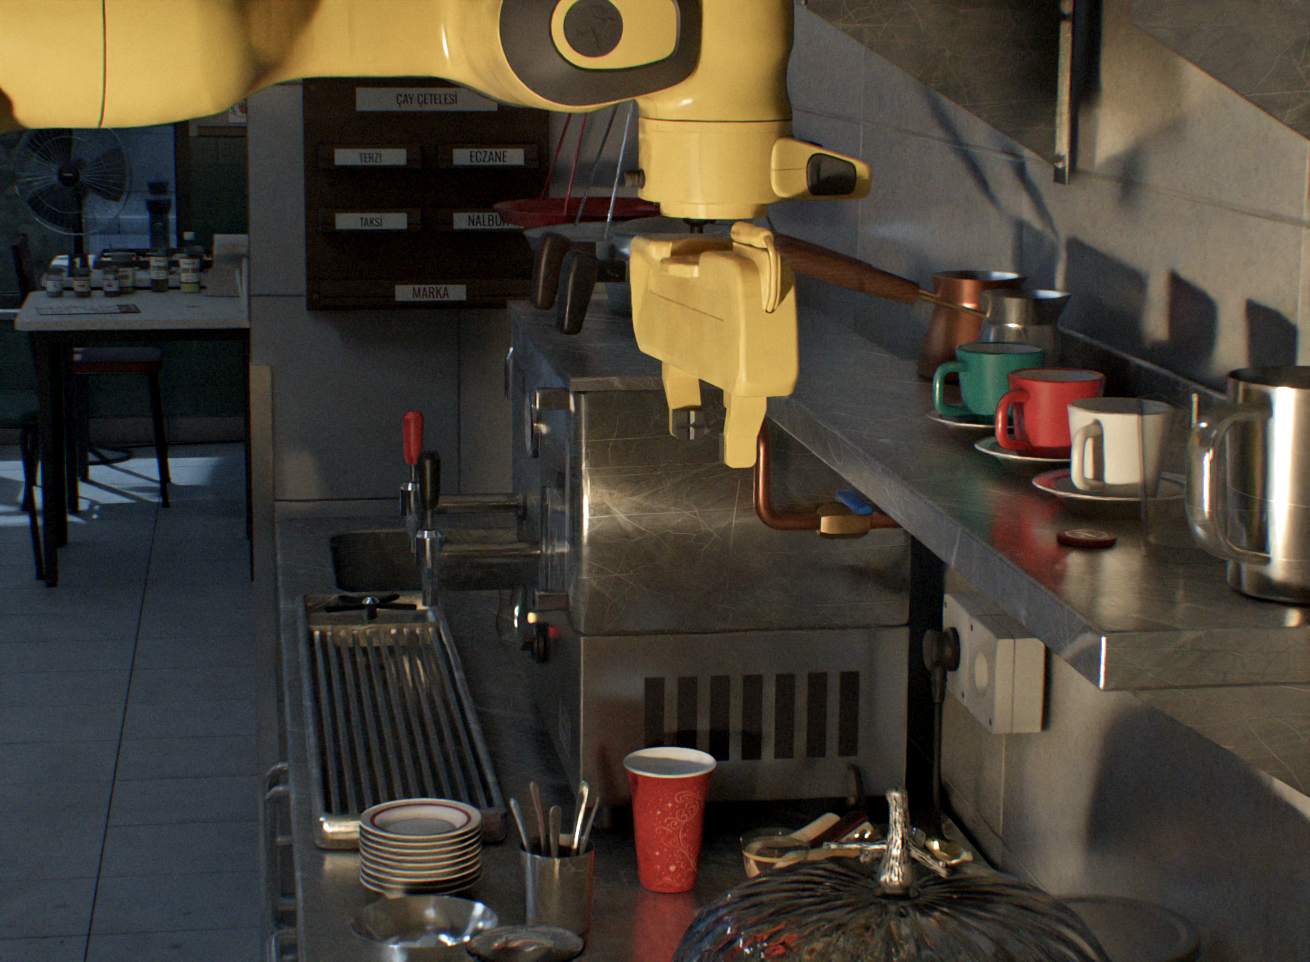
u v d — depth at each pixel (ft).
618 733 7.730
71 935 15.001
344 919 7.095
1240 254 5.681
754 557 7.681
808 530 7.691
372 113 12.141
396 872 7.183
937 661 7.363
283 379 12.360
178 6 4.404
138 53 4.395
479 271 12.354
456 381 12.489
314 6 4.840
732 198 4.785
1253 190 5.601
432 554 8.054
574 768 7.850
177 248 28.386
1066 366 6.351
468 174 12.262
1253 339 5.617
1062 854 7.023
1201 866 5.989
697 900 7.268
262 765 12.685
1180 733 6.109
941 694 7.418
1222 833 5.855
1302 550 4.266
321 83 12.080
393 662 9.714
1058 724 7.036
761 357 4.661
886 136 8.799
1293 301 5.398
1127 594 4.357
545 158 12.303
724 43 4.731
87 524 26.320
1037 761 7.232
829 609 7.746
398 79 12.131
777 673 7.772
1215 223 5.824
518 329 9.038
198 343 30.931
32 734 18.981
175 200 30.906
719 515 7.640
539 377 8.410
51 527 23.468
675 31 4.664
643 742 7.747
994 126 6.738
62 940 14.917
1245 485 4.306
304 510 12.492
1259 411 4.216
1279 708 4.447
